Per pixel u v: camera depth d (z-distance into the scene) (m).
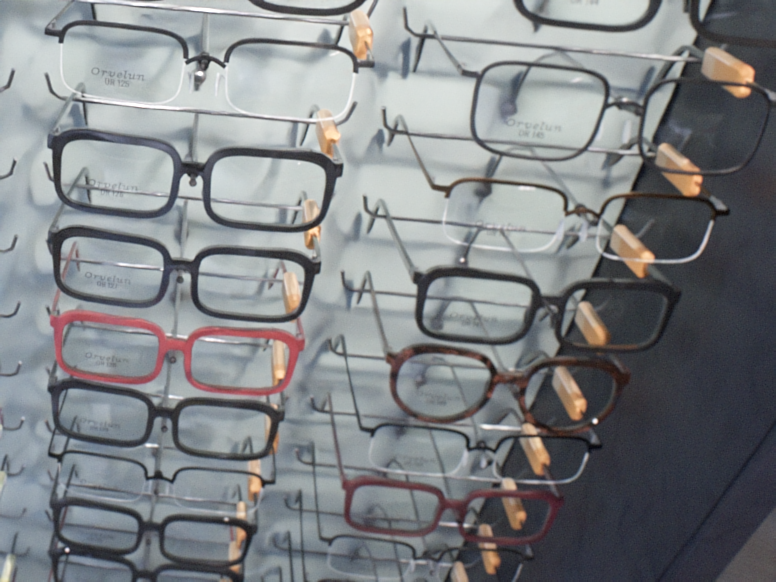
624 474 0.605
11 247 0.678
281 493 0.885
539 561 0.720
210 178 0.503
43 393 0.843
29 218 0.727
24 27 0.634
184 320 0.768
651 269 0.554
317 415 0.815
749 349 0.485
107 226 0.722
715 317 0.522
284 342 0.575
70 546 0.712
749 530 0.493
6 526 0.975
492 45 0.597
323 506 0.889
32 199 0.716
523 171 0.647
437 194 0.667
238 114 0.591
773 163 0.483
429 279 0.527
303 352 0.773
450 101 0.624
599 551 0.623
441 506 0.639
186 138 0.667
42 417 0.863
